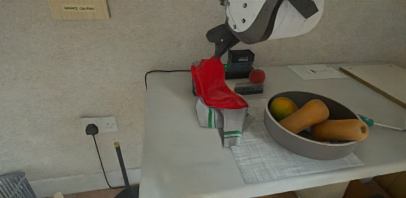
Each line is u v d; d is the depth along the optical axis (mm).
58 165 1091
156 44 865
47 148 1023
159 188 432
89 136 1035
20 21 730
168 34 853
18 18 724
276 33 345
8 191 1049
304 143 471
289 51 1009
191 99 721
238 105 628
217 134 577
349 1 936
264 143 553
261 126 611
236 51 847
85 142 1049
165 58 904
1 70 799
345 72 952
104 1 717
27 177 1091
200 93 684
